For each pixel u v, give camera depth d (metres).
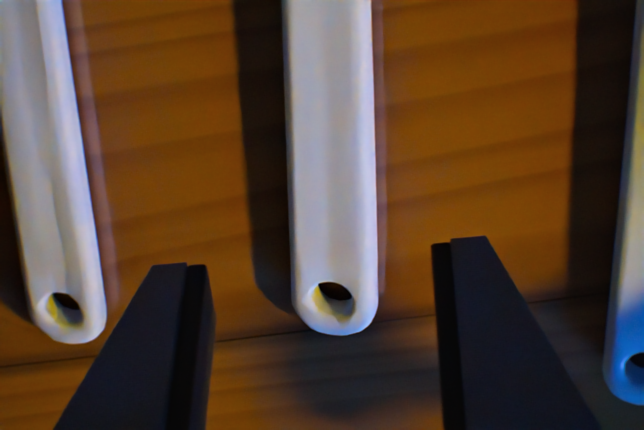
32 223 0.357
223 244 0.358
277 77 0.329
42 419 0.405
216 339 0.375
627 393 0.348
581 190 0.329
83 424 0.148
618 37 0.306
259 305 0.366
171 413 0.150
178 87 0.336
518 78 0.317
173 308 0.162
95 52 0.336
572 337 0.351
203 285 0.166
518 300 0.156
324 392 0.377
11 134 0.343
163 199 0.354
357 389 0.374
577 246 0.337
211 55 0.330
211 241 0.358
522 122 0.322
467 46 0.315
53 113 0.337
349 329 0.355
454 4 0.310
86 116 0.346
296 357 0.373
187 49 0.330
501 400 0.144
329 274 0.347
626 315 0.335
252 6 0.321
